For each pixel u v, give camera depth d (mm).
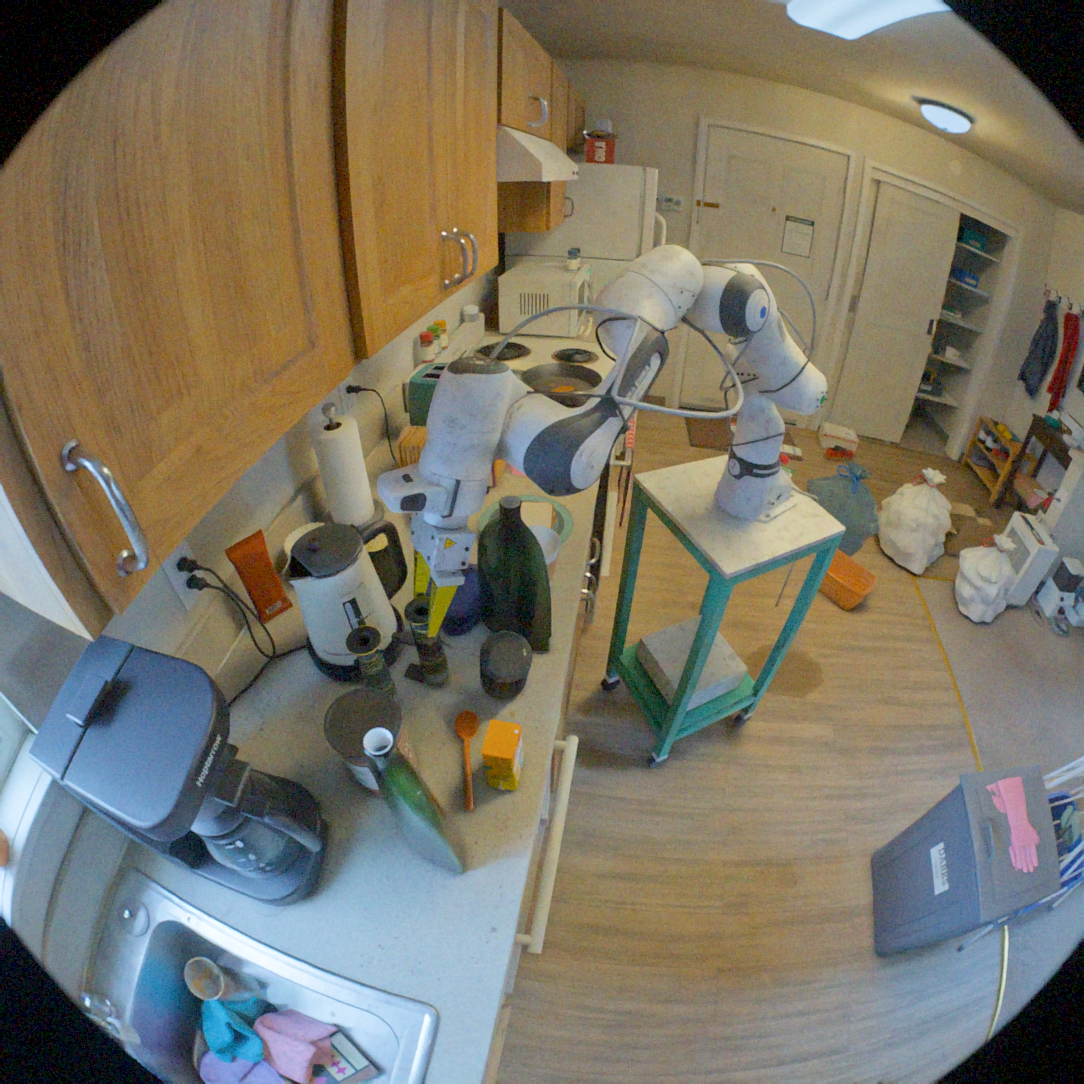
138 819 300
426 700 788
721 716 1552
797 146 2293
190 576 728
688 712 1541
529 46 1028
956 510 2533
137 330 272
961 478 3154
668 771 1604
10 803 331
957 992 776
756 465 1082
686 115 2323
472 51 699
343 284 578
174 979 413
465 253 829
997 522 2734
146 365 291
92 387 248
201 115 244
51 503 226
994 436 3009
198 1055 349
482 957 488
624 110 2370
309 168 411
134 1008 294
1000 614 2085
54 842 376
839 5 673
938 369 3649
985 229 2566
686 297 656
